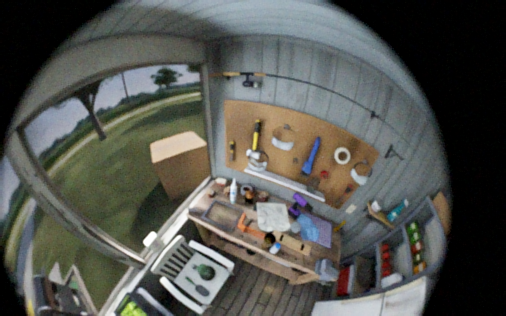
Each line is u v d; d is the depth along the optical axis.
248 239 0.975
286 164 0.916
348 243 1.052
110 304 0.600
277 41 0.290
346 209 0.845
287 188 1.071
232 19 0.156
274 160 0.950
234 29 0.255
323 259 0.800
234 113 0.818
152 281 1.025
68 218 0.294
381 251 0.627
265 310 1.200
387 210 0.523
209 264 1.264
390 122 0.208
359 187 0.651
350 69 0.191
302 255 0.851
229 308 1.254
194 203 1.340
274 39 0.285
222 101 0.799
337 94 0.371
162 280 0.932
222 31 0.280
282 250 0.897
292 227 0.908
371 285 0.580
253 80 0.581
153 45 0.238
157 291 1.160
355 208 0.770
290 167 0.915
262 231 1.014
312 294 1.231
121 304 0.551
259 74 0.498
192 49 0.412
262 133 0.838
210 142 1.189
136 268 0.812
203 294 1.040
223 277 1.172
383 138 0.314
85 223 0.406
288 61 0.378
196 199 1.375
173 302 1.281
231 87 0.682
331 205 0.905
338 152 0.582
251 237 0.985
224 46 0.428
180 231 1.228
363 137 0.430
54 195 0.212
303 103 0.546
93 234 0.441
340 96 0.367
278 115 0.679
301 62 0.344
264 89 0.601
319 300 1.144
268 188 1.222
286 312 1.138
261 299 1.305
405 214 0.355
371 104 0.250
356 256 1.010
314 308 1.001
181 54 0.395
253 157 0.975
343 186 0.729
